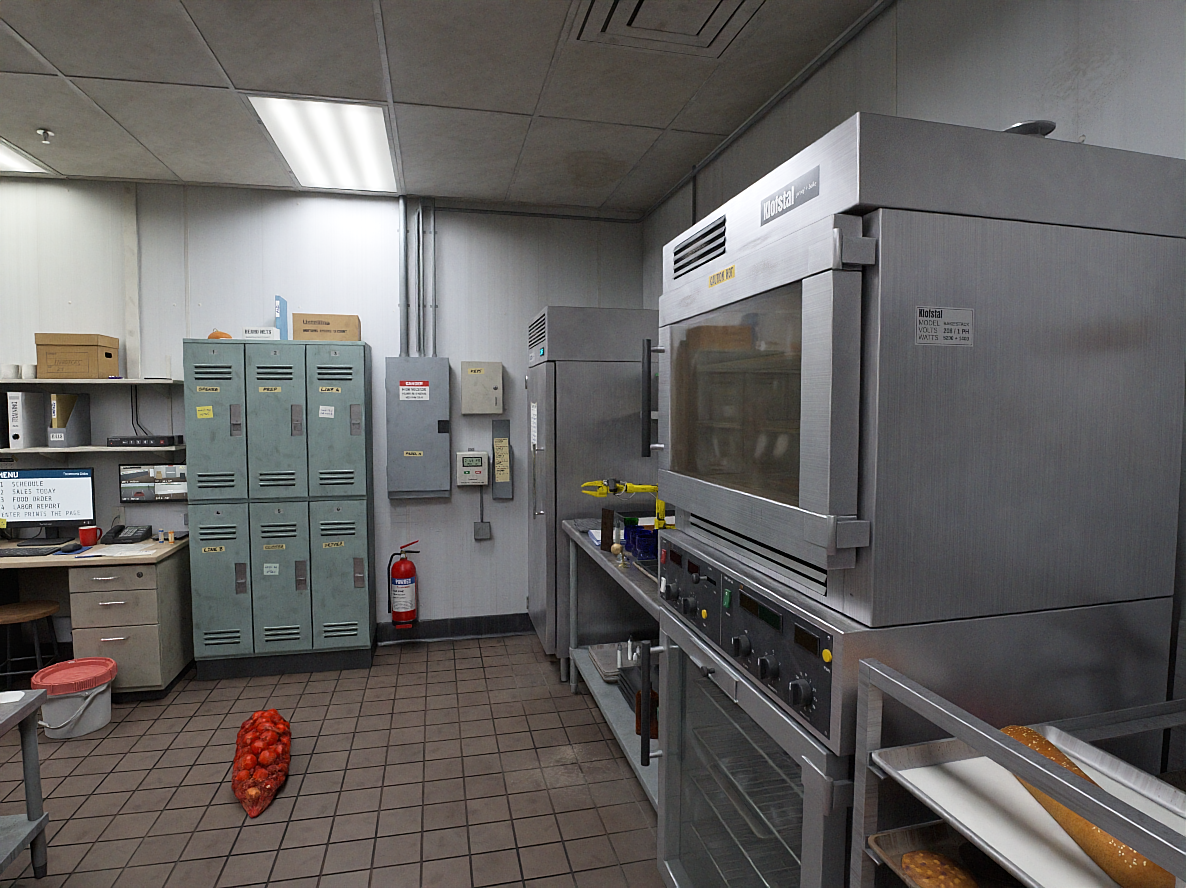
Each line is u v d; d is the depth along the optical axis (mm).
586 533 3000
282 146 3119
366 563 3600
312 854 2117
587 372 3394
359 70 2413
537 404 3615
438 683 3469
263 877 2005
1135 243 1087
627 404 3452
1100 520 1100
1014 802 817
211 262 3700
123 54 2260
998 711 1070
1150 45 1204
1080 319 1067
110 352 3494
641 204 4075
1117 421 1097
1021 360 1043
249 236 3739
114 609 3129
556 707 3202
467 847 2163
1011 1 1506
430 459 3927
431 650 3939
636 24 2074
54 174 3416
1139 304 1096
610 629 3497
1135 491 1115
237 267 3733
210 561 3415
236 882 1980
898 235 978
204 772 2588
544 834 2234
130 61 2309
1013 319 1035
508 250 4084
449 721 3048
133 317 3606
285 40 2200
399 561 3909
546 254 4140
